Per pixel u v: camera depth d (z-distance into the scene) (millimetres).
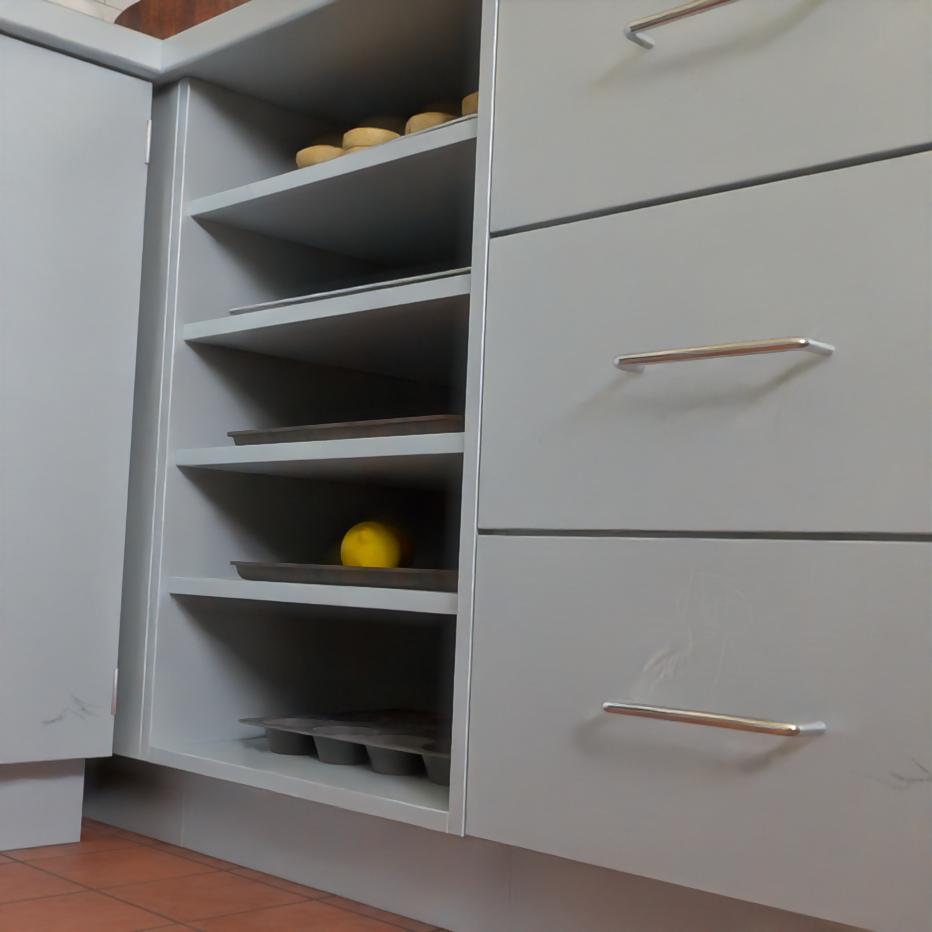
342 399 1674
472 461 1156
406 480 1590
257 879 1380
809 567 919
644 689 1008
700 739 969
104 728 1483
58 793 1508
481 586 1136
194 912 1241
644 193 1048
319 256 1654
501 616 1117
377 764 1336
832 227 928
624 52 1074
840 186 926
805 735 885
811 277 937
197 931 1178
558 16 1128
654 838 990
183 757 1424
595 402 1065
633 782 1008
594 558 1052
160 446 1506
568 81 1114
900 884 854
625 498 1036
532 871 1149
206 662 1525
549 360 1103
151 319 1541
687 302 1010
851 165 937
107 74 1506
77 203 1476
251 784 1337
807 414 930
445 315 1302
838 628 900
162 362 1518
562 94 1118
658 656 1001
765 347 915
